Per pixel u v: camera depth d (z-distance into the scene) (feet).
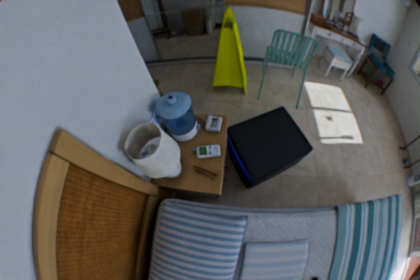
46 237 0.522
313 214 1.969
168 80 6.497
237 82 5.233
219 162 2.647
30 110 0.563
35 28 0.347
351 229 1.637
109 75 1.405
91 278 0.850
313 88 5.552
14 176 0.419
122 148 1.822
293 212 2.074
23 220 0.413
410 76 2.224
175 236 1.746
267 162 3.160
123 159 1.852
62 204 0.801
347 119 4.701
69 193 0.896
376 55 4.050
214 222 1.857
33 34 0.359
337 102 5.120
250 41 5.459
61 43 0.676
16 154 0.454
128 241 1.690
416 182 1.918
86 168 1.075
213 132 2.922
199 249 1.623
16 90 0.394
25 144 0.542
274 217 2.060
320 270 1.463
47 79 0.665
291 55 3.747
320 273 1.433
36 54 0.475
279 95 5.493
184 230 1.790
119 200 1.605
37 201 0.564
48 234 0.551
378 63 3.771
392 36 2.365
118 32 1.329
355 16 3.249
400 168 3.151
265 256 1.731
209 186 2.480
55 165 0.743
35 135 0.637
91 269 0.908
